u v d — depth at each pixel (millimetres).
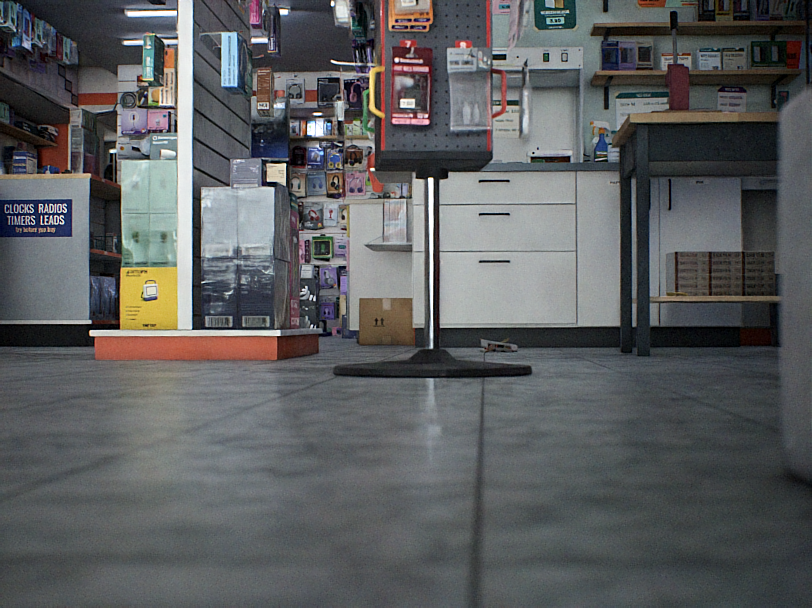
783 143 1079
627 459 1225
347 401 2144
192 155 4573
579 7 7242
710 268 5279
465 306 6674
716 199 6610
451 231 6684
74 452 1297
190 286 4562
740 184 6605
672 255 5333
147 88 12081
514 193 6669
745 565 687
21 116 12985
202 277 4582
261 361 4385
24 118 13114
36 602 598
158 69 4713
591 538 777
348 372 3143
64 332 7218
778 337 6671
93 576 661
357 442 1408
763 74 6889
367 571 676
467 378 3021
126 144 12008
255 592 623
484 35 3171
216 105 5009
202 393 2392
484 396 2282
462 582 646
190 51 4575
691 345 6675
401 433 1522
